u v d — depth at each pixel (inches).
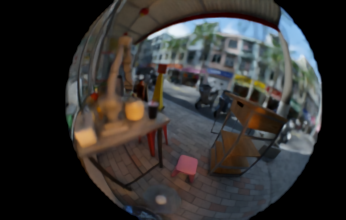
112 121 7.95
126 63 15.92
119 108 8.96
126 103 12.08
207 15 32.17
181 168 21.98
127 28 45.30
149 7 23.09
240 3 12.57
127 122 11.80
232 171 26.25
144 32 63.73
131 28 48.70
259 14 12.80
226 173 25.68
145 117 15.88
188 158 27.44
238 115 24.21
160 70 65.88
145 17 36.00
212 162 32.03
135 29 53.24
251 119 17.00
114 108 8.19
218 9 25.15
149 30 60.29
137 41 87.13
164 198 6.71
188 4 24.82
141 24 46.17
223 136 32.57
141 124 13.14
